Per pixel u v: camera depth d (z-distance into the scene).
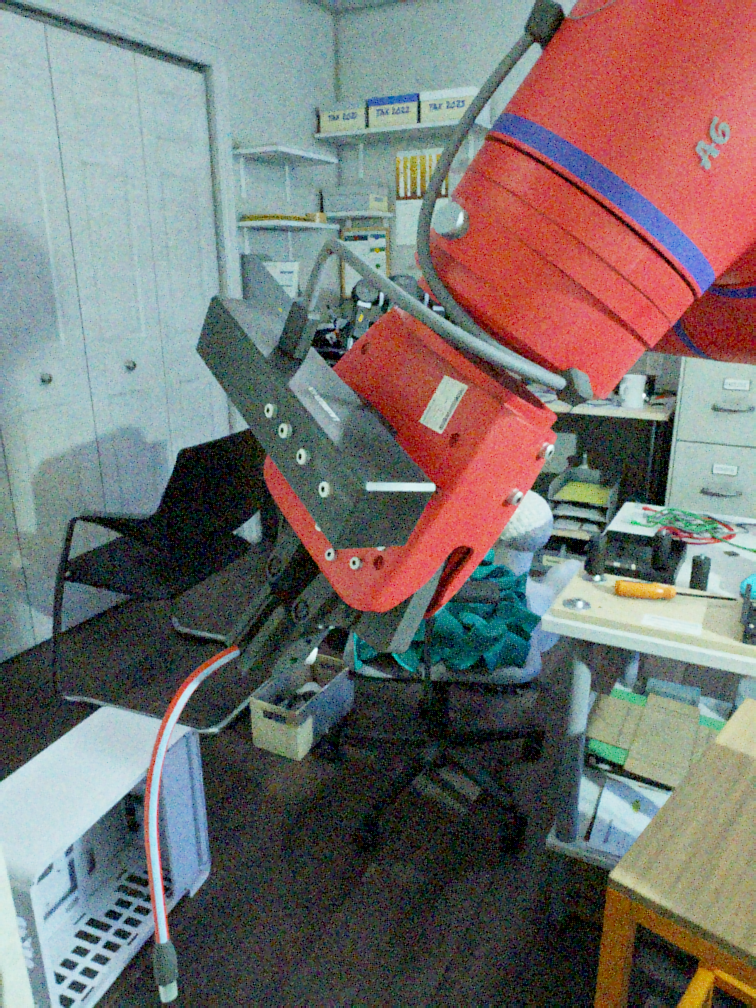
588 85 0.233
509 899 1.572
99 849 1.571
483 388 0.268
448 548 0.282
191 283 3.047
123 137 2.648
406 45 3.485
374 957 1.442
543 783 1.924
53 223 2.449
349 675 1.640
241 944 1.471
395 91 3.568
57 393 2.554
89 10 2.412
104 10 2.460
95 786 1.341
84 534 2.747
